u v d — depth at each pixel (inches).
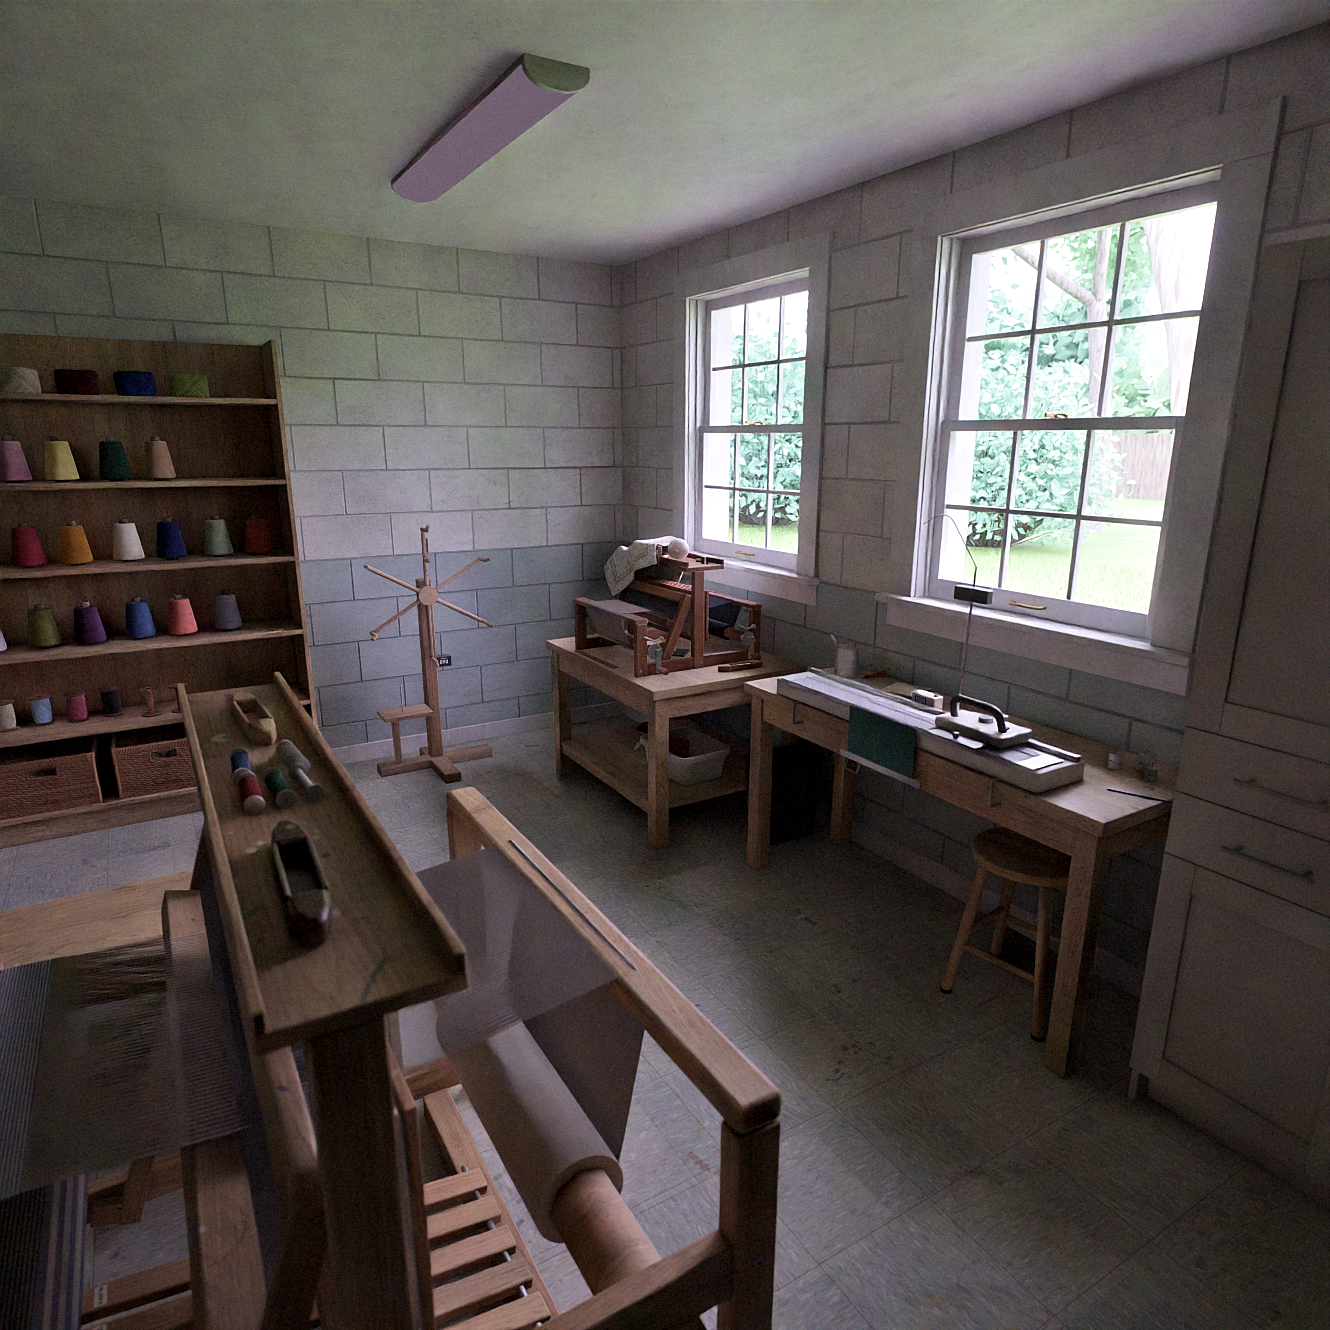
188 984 51.73
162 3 70.78
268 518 153.88
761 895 122.19
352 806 44.84
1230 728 71.15
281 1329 32.49
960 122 96.87
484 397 169.54
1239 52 79.08
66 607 141.47
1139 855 97.82
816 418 132.55
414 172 111.03
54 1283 43.96
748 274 141.81
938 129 99.07
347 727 170.21
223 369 145.30
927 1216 71.72
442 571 172.98
